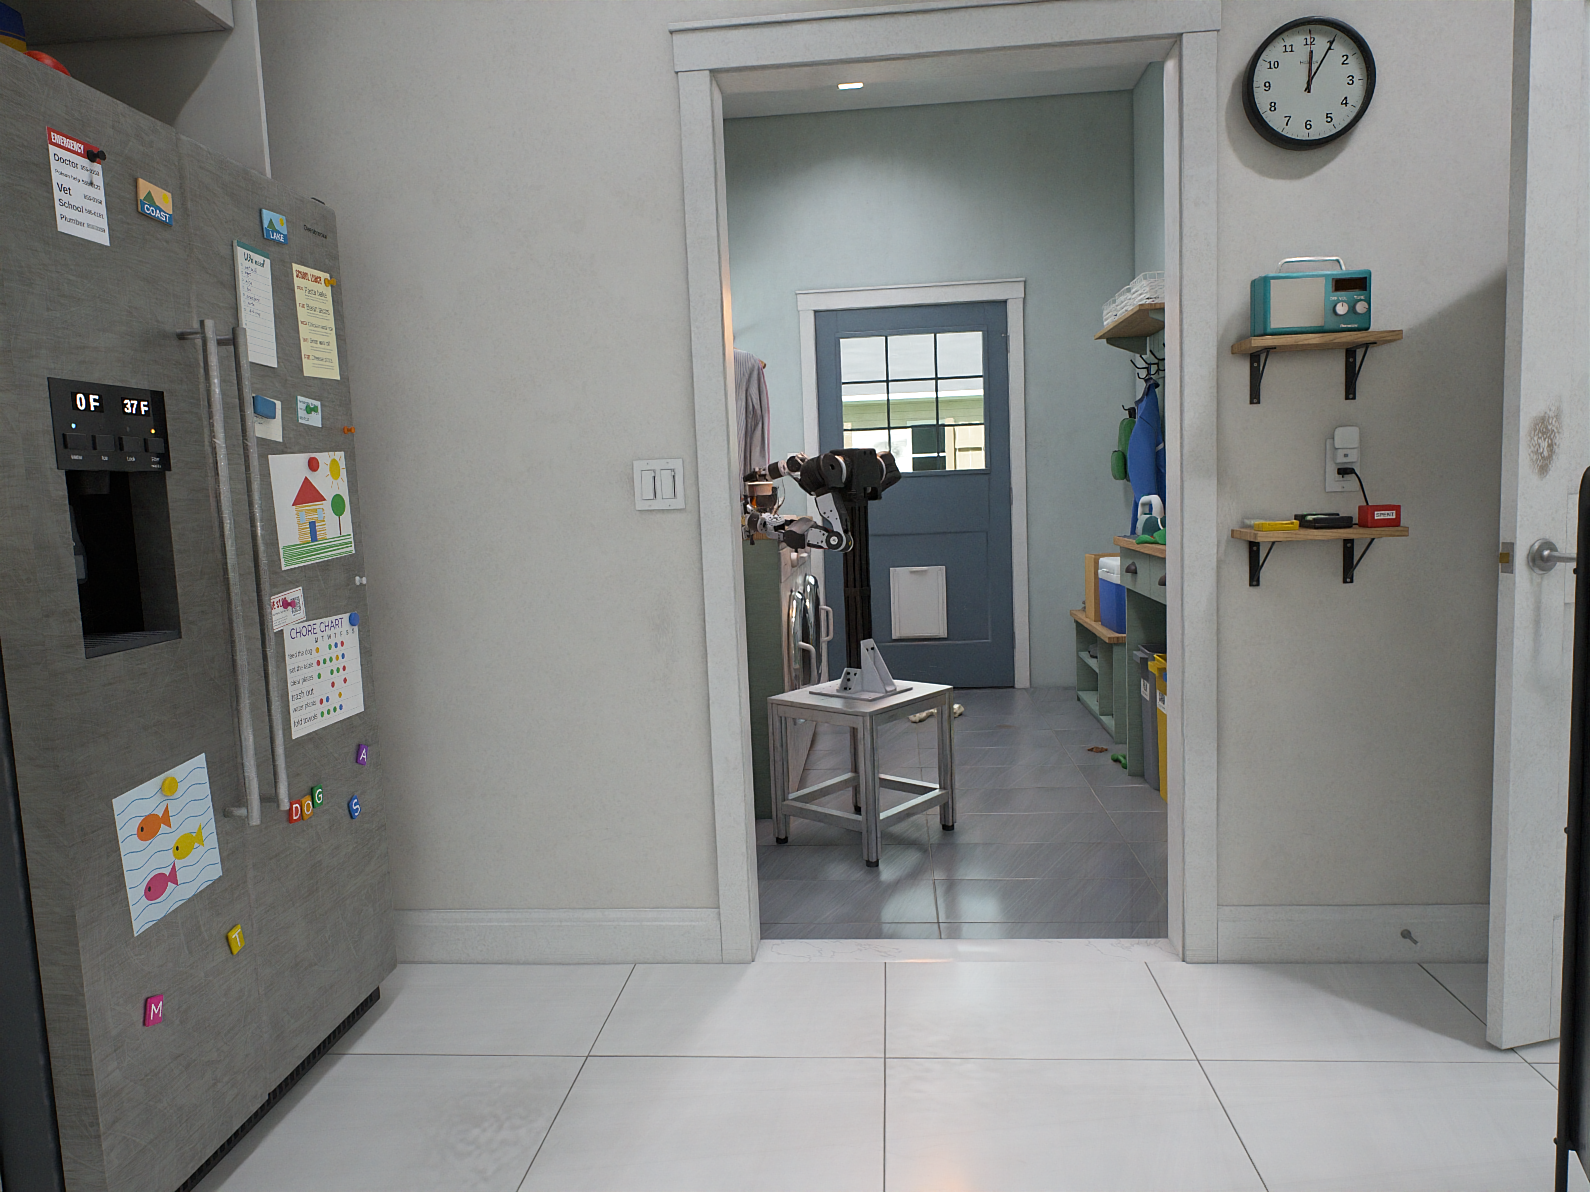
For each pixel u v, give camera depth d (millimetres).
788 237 5631
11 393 1415
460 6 2403
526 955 2617
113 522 1719
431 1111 2005
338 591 2223
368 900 2308
